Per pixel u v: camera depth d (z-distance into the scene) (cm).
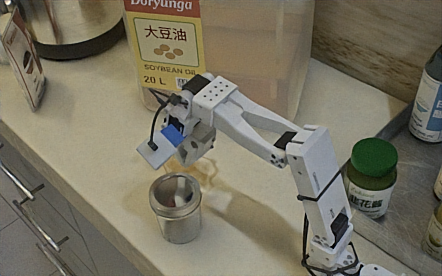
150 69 87.4
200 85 60.2
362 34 93.4
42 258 175.8
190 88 59.8
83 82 104.1
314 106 94.7
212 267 71.7
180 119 61.4
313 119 92.2
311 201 55.6
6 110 99.2
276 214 77.6
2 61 109.4
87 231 107.8
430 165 82.4
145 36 82.7
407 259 68.8
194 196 69.7
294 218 76.8
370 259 71.1
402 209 76.5
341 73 101.3
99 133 92.9
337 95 96.6
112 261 105.6
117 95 100.5
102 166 86.9
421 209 76.3
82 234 113.8
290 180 82.2
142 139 91.1
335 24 96.8
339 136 88.7
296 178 54.9
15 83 105.3
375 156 69.3
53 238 151.4
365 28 92.2
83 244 119.8
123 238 77.2
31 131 94.4
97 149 89.9
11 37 89.9
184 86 60.0
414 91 91.8
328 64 103.9
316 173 54.2
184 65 84.8
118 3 110.0
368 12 89.8
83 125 94.7
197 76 61.2
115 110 97.2
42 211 138.6
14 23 92.4
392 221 75.1
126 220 78.4
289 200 79.3
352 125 90.5
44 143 91.9
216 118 58.2
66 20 102.3
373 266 62.0
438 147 85.1
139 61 86.8
